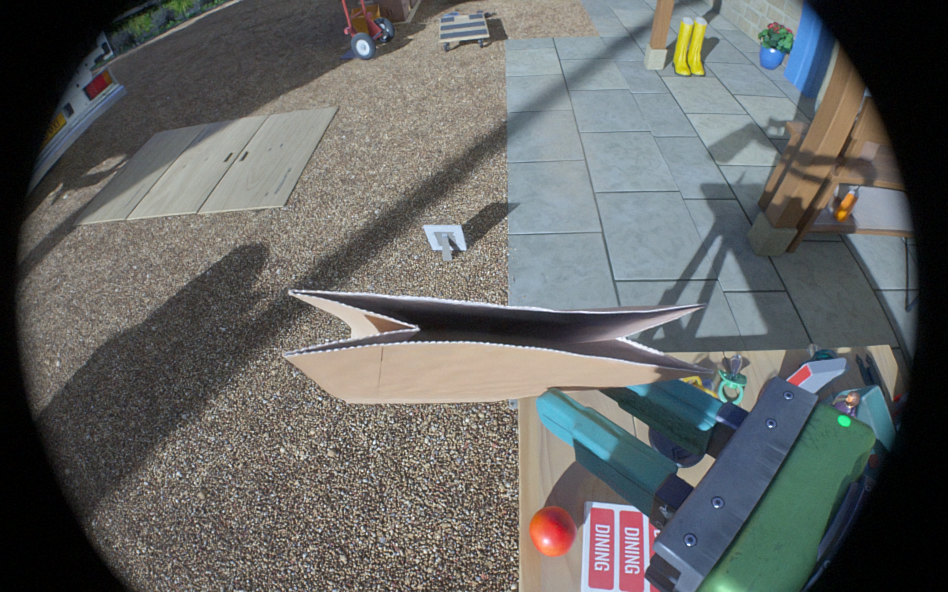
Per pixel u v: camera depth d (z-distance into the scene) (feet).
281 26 16.060
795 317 4.741
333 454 4.276
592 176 6.915
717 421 0.529
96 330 5.842
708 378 1.869
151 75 14.797
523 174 7.142
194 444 4.494
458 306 0.559
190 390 4.980
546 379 0.589
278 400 4.782
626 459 0.521
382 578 3.506
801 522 0.367
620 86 9.012
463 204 6.808
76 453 4.477
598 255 5.735
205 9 23.199
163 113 11.440
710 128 7.607
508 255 5.918
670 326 4.881
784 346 4.513
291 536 3.804
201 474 4.254
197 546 3.747
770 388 0.510
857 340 4.410
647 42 10.745
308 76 11.463
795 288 5.017
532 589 1.416
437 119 8.762
